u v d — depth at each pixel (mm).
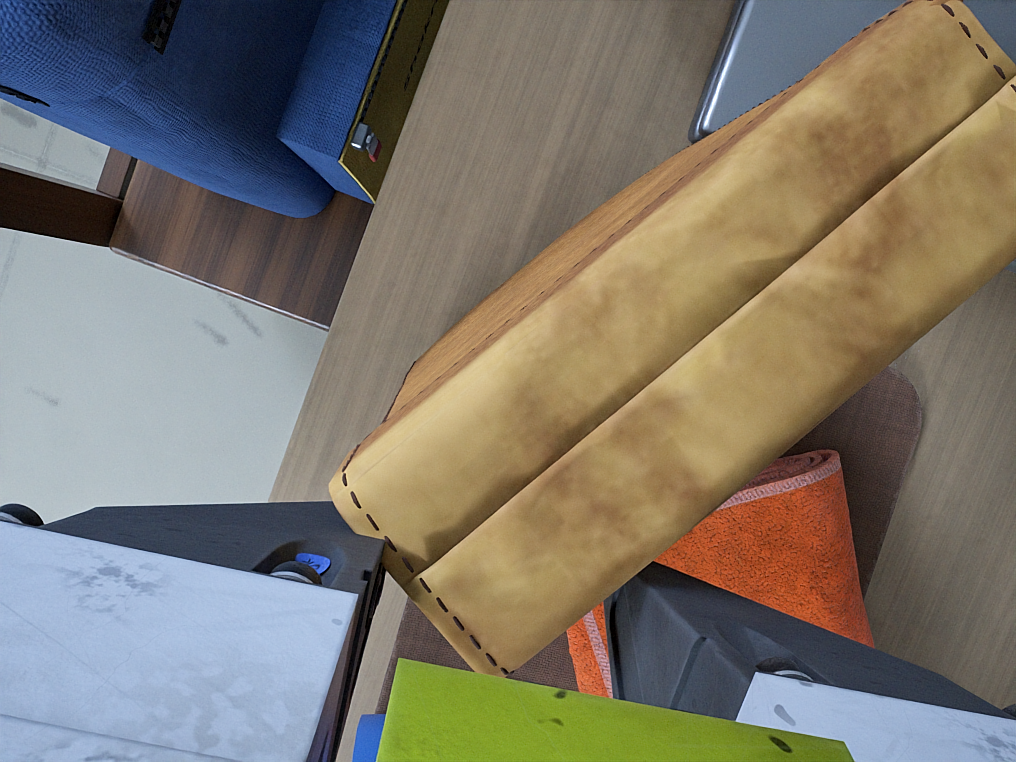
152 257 560
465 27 271
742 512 270
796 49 257
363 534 101
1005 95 104
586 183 279
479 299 280
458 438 100
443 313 279
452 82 272
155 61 225
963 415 297
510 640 105
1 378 994
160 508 91
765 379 104
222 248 563
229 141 313
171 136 272
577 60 274
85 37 187
